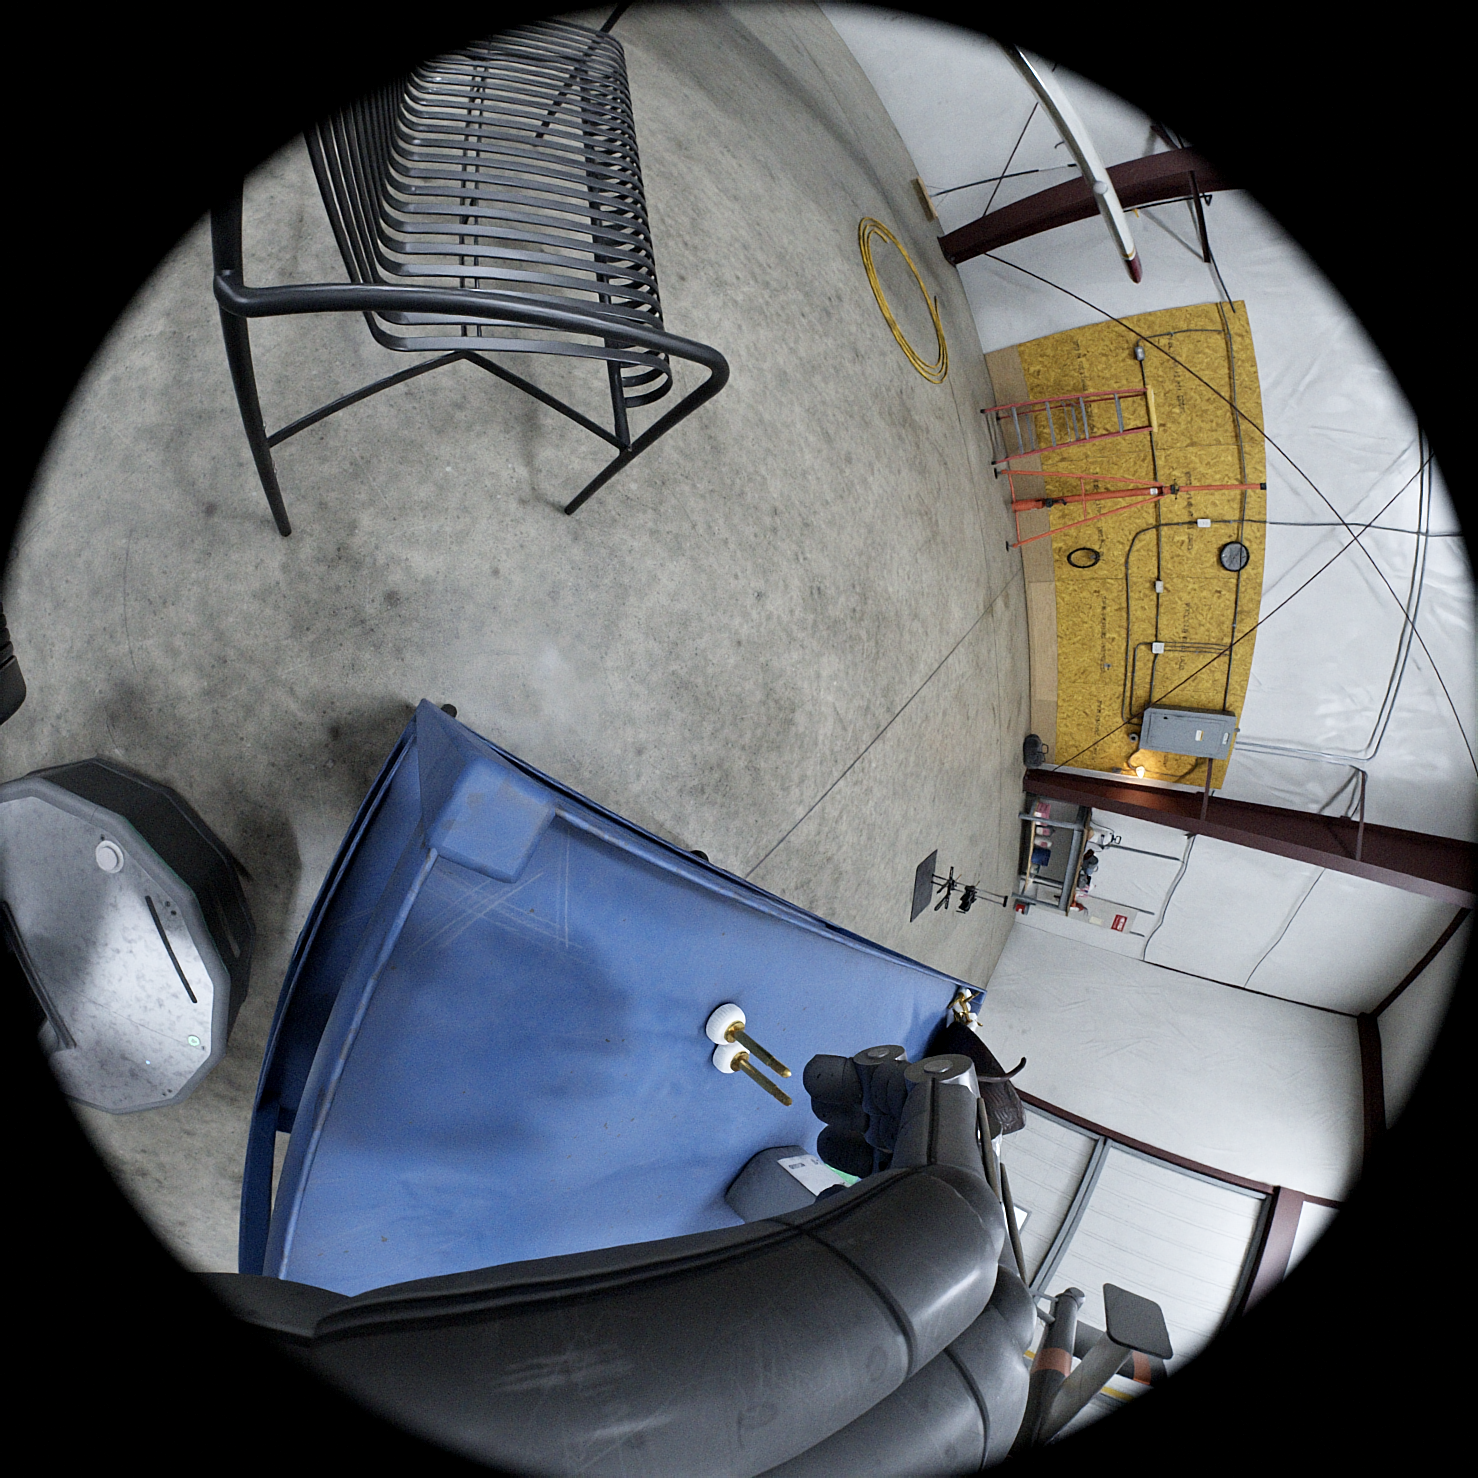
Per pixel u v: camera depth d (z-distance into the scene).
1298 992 2.988
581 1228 0.161
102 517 0.252
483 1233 0.122
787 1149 0.292
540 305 0.262
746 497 1.247
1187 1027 3.865
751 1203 0.236
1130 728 3.865
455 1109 0.118
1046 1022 5.054
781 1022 0.256
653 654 1.111
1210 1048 3.450
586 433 0.876
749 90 0.813
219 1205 0.342
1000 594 3.303
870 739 1.939
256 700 0.528
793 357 1.293
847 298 1.468
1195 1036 3.699
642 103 0.608
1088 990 5.123
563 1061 0.150
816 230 1.267
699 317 1.004
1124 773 4.146
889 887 2.342
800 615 1.492
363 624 0.648
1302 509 1.686
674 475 1.062
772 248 1.128
